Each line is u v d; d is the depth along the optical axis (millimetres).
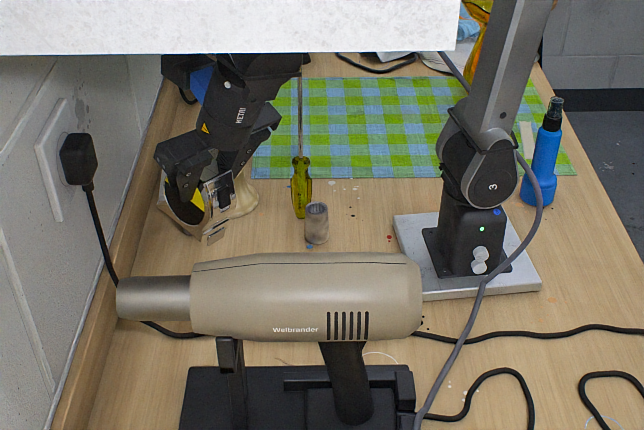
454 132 848
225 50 366
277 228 974
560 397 757
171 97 1172
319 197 1027
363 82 1282
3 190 576
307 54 1339
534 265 914
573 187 1040
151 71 1097
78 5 351
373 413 713
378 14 355
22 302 615
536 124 1169
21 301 614
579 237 955
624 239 951
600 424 726
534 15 714
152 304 603
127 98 958
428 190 1037
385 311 587
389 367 774
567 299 867
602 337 820
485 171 792
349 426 702
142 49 365
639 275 898
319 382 741
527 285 868
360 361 659
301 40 363
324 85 1275
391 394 732
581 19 2734
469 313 851
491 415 740
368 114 1198
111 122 883
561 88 2909
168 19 356
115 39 362
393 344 815
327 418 709
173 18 355
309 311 586
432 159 1095
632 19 2736
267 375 767
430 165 1083
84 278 775
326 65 1337
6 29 358
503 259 893
